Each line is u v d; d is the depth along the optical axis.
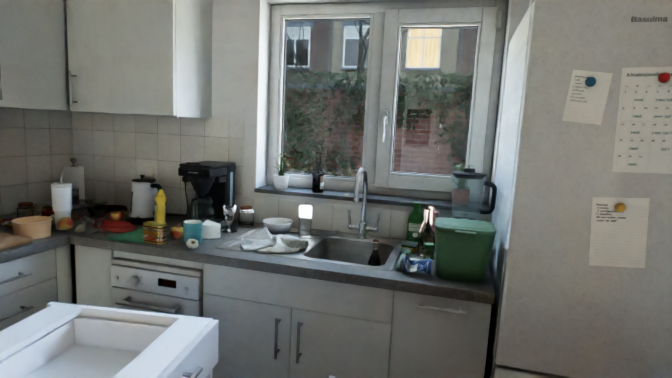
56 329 1.314
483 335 1.530
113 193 2.585
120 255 1.919
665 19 1.190
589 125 1.272
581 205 1.304
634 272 1.288
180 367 1.123
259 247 1.818
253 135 2.302
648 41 1.207
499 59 2.056
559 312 1.358
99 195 2.615
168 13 1.979
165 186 2.482
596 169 1.281
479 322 1.528
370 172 2.290
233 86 2.298
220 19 2.270
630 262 1.287
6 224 1.999
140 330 1.358
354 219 2.204
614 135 1.258
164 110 2.048
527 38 1.348
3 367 1.131
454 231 1.524
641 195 1.258
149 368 1.080
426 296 1.568
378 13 2.178
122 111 2.111
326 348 1.700
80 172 2.495
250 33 2.235
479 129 2.100
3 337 1.195
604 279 1.312
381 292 1.611
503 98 1.951
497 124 2.051
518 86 1.458
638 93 1.228
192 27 2.119
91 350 1.360
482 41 2.047
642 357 1.311
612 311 1.317
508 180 1.505
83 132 2.588
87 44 2.117
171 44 1.995
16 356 1.170
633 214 1.269
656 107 1.221
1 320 1.653
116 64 2.087
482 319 1.524
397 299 1.598
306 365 1.733
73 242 1.923
